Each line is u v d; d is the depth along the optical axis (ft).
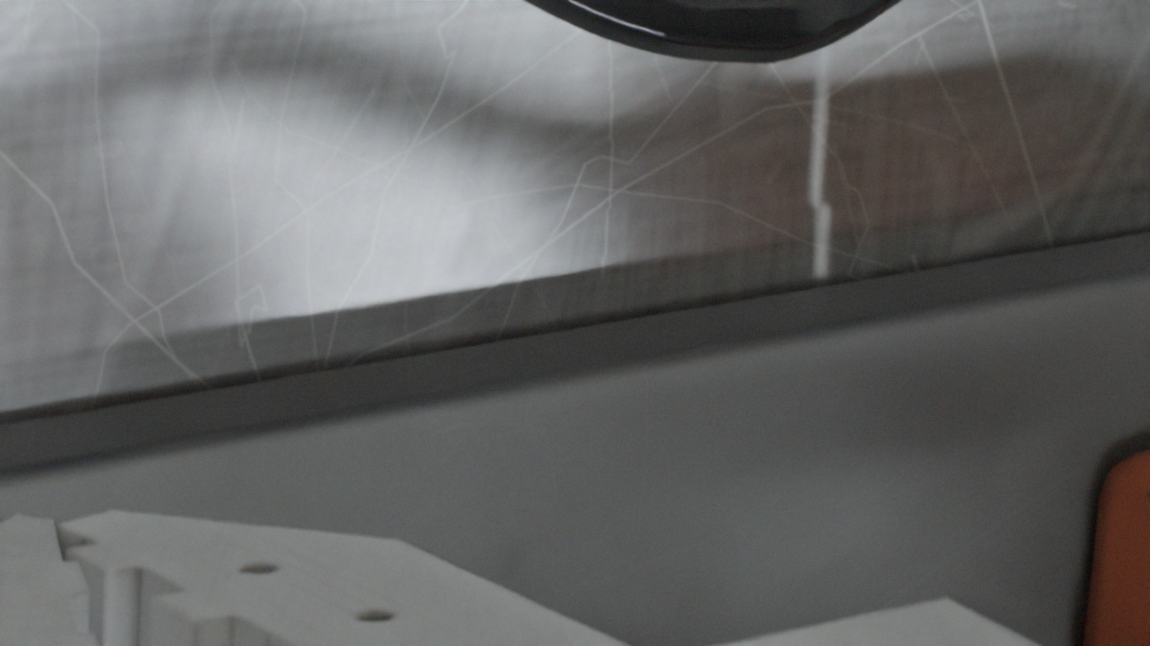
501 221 0.966
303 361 0.940
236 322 0.922
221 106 0.897
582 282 0.992
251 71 0.899
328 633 0.473
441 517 0.930
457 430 0.924
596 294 0.996
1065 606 1.103
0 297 0.874
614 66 0.973
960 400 1.041
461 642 0.470
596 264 0.993
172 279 0.905
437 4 0.928
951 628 0.395
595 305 0.997
